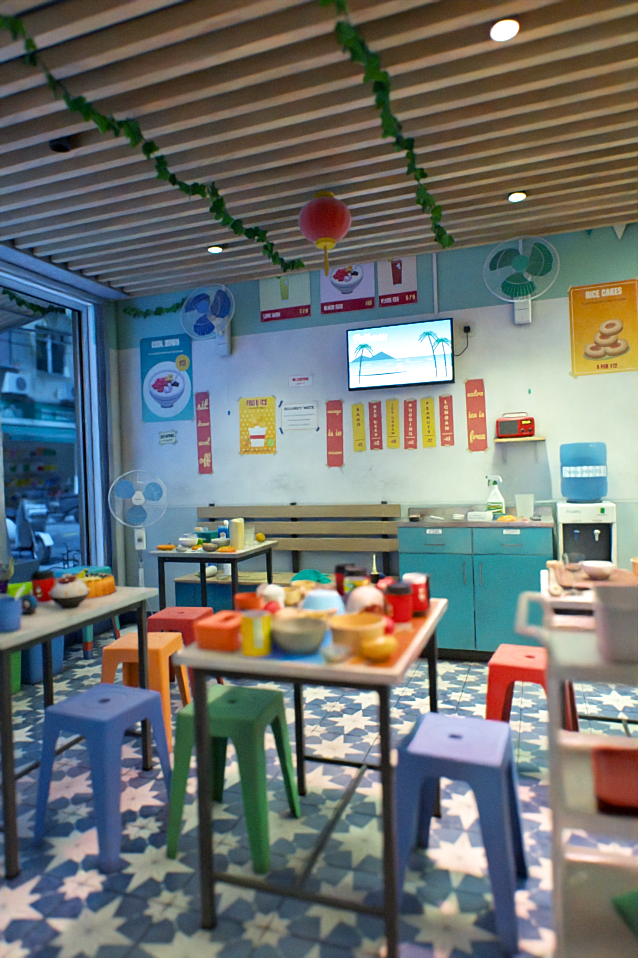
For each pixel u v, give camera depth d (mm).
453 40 2110
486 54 2214
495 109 2493
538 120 2578
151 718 2114
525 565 3621
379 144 2811
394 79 2330
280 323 4585
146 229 3596
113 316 5057
